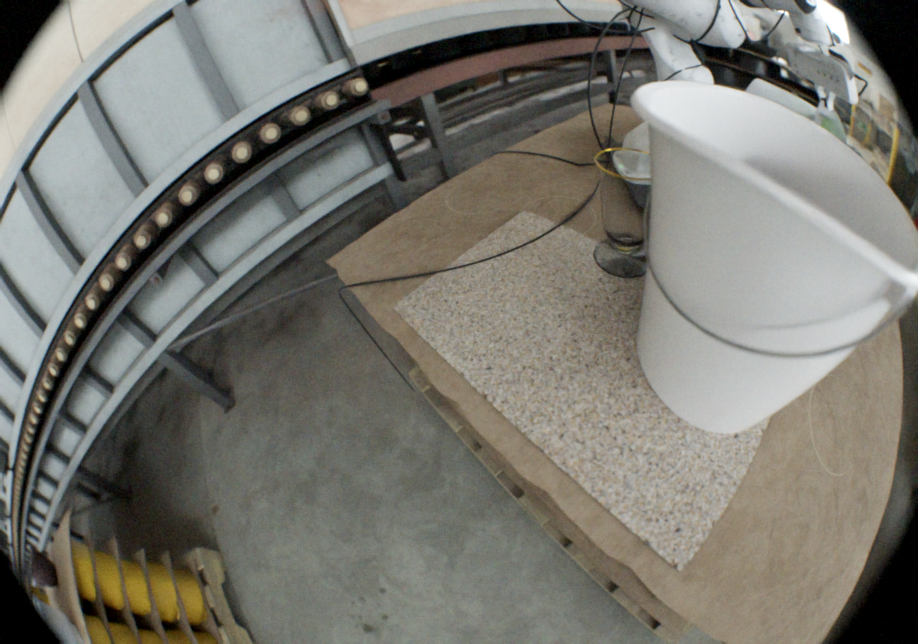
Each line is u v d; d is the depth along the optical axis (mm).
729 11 138
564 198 541
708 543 172
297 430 1201
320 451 1111
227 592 745
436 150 1701
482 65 1469
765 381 140
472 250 509
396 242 592
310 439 1157
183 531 959
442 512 867
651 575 177
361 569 788
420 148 3079
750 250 106
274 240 1169
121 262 564
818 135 102
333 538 875
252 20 618
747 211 96
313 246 2175
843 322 69
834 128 169
